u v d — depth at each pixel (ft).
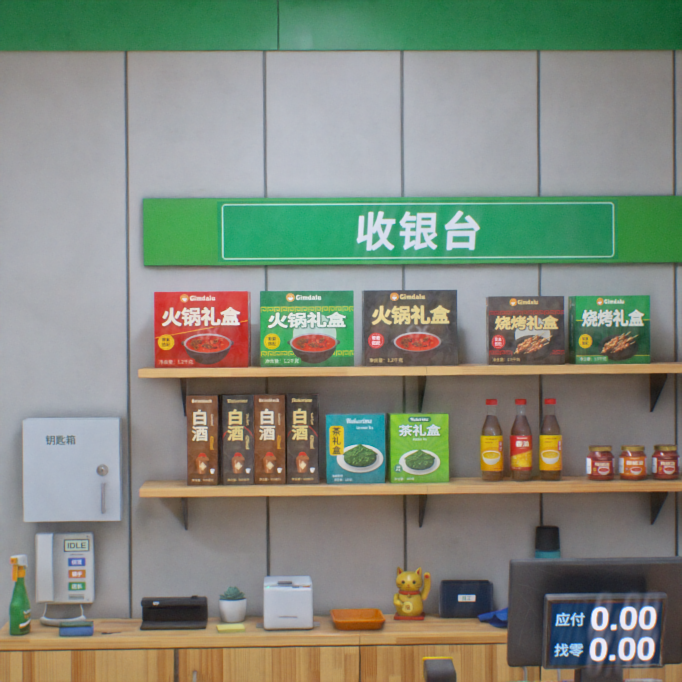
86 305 16.556
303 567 16.670
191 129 16.574
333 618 15.908
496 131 16.692
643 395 16.781
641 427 16.785
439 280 16.688
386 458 16.689
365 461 16.087
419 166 16.666
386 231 16.588
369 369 15.850
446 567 16.726
